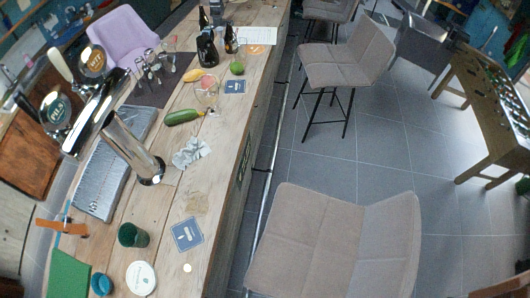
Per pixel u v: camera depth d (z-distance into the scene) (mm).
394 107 2205
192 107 851
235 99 878
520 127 1225
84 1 1665
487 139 1326
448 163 1886
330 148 1900
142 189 672
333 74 1314
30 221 1324
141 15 2401
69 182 1597
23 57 1075
